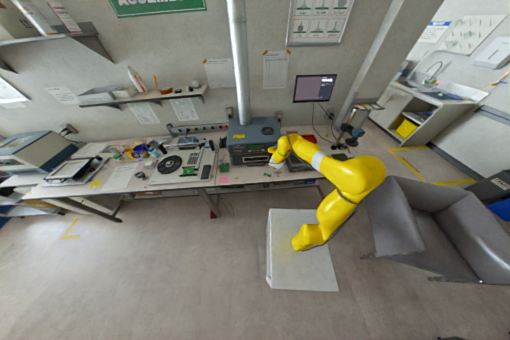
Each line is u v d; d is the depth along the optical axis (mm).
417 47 2497
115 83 1039
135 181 1043
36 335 1022
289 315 1096
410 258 994
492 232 866
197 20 813
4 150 1011
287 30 876
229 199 1879
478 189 1698
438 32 2180
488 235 869
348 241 1464
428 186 1120
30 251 1457
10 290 1218
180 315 1110
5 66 865
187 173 1039
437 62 2099
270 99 1260
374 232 1226
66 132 1262
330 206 429
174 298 1186
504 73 1621
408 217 950
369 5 807
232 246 1478
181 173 1063
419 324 1018
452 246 999
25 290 1219
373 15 844
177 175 1050
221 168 1090
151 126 1376
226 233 1574
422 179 1983
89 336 1023
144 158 1226
